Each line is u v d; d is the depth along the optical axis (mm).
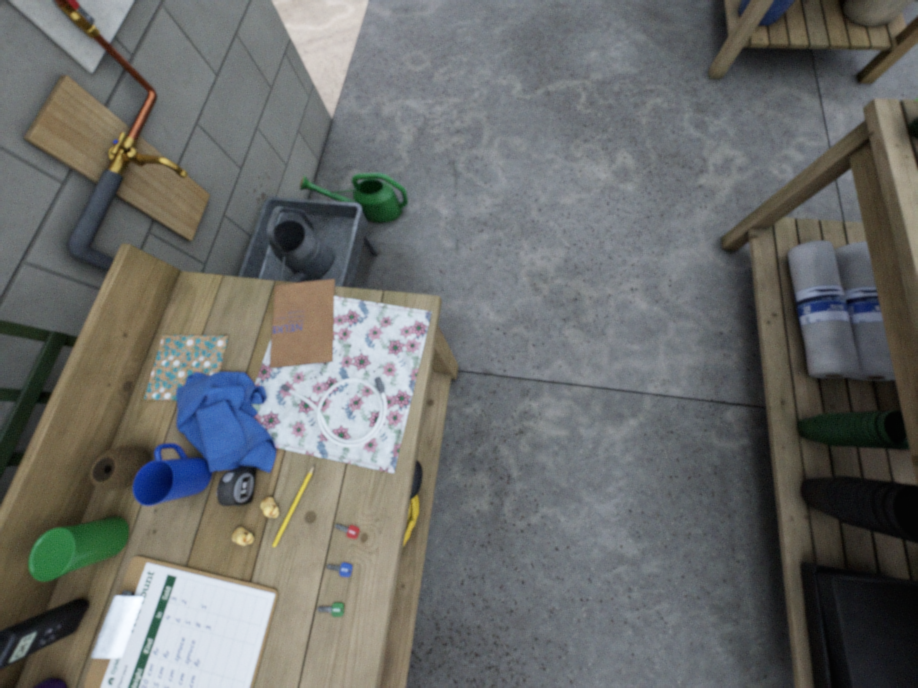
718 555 1308
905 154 934
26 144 795
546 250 1718
